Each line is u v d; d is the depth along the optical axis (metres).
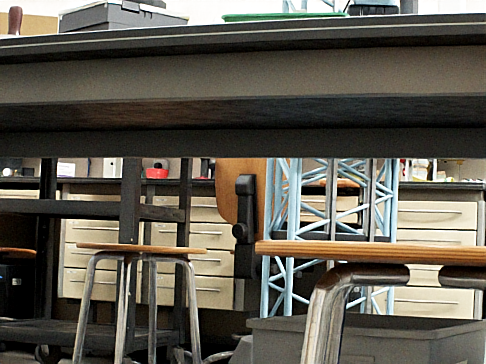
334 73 1.329
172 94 1.420
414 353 1.452
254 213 3.908
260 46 1.344
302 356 0.919
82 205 3.733
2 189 5.129
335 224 2.779
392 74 1.297
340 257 0.875
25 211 3.803
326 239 2.626
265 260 2.670
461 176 4.585
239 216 3.899
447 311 3.939
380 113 1.897
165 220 3.966
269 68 1.365
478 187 3.912
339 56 1.328
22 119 2.215
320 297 0.921
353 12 2.553
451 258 0.842
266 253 0.953
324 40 1.288
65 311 5.350
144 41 1.385
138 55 1.440
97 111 2.041
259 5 5.051
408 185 4.023
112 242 4.553
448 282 0.965
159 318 5.126
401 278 0.974
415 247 0.847
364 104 1.798
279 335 1.544
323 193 4.602
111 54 1.439
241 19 1.513
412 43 1.276
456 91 1.263
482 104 1.727
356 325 1.888
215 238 4.356
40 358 4.324
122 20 1.672
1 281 4.873
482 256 0.844
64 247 4.677
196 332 2.576
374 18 1.258
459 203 3.956
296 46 1.333
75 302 4.738
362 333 1.478
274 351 1.545
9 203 3.826
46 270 4.385
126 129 2.324
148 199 4.522
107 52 1.426
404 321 1.849
